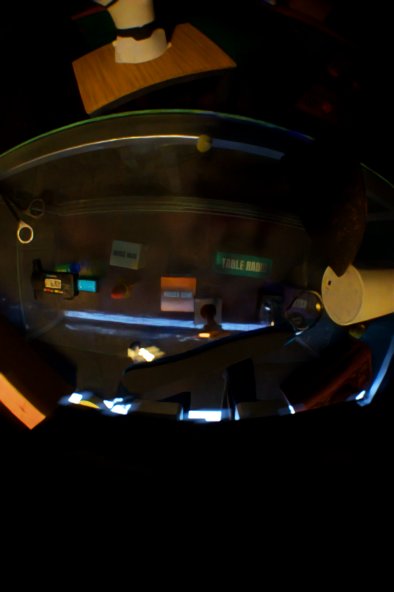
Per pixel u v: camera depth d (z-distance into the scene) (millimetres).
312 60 304
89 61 216
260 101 856
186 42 220
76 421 52
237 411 73
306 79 470
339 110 725
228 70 283
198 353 189
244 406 73
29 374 205
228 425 57
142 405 75
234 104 875
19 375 188
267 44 298
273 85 618
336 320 200
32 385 196
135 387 187
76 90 445
